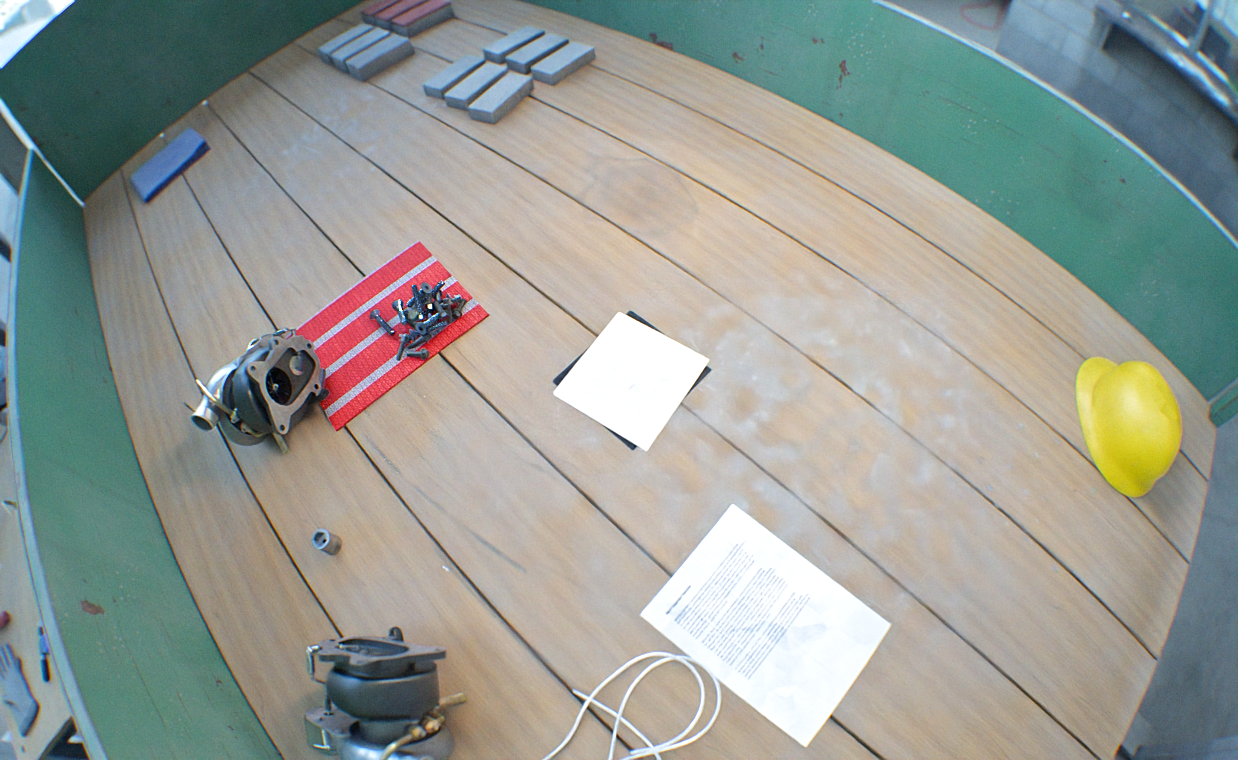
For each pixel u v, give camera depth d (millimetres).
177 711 525
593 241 1041
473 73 1333
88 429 786
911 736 596
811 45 1065
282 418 785
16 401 590
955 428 798
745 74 1268
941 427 802
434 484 836
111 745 372
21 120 1062
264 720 670
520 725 661
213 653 707
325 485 849
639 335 927
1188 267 661
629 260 1011
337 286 1055
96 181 1465
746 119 1197
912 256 969
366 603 754
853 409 833
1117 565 647
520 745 648
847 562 724
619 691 674
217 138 1456
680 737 633
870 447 800
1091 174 752
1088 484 720
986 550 701
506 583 756
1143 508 680
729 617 706
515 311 978
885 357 871
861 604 692
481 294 1004
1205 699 1003
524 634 720
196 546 812
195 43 1457
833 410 835
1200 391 756
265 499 845
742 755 618
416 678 575
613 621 720
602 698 671
